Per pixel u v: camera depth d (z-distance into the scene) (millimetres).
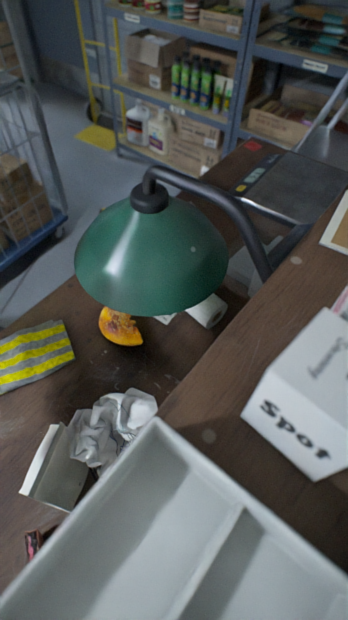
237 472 218
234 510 187
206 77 1943
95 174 2642
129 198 373
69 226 2294
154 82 2211
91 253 387
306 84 2025
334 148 1389
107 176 2625
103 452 454
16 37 1381
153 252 359
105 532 197
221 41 1708
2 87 1451
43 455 452
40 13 3092
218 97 1978
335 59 1497
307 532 199
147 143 2623
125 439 486
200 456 191
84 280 397
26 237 1992
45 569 182
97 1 2579
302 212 911
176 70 2035
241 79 1777
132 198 354
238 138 2322
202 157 2285
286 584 182
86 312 779
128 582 183
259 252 306
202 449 226
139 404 447
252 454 224
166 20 1835
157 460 219
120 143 2667
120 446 484
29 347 708
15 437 619
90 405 652
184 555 190
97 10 2628
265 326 282
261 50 1617
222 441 229
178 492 208
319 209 917
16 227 1910
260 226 942
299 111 1849
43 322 764
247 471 218
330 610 176
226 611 176
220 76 1909
